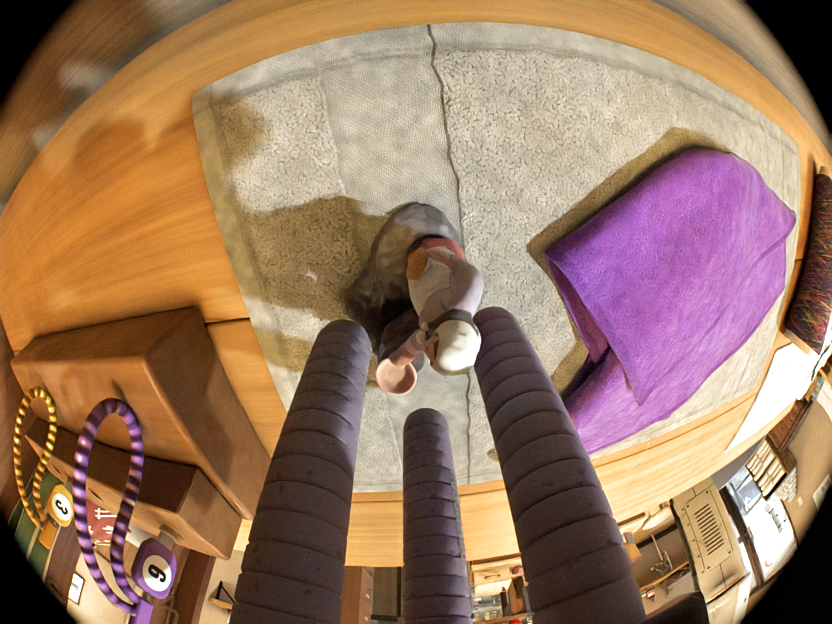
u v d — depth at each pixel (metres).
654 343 0.110
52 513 0.064
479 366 0.079
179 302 0.124
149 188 0.100
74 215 0.100
